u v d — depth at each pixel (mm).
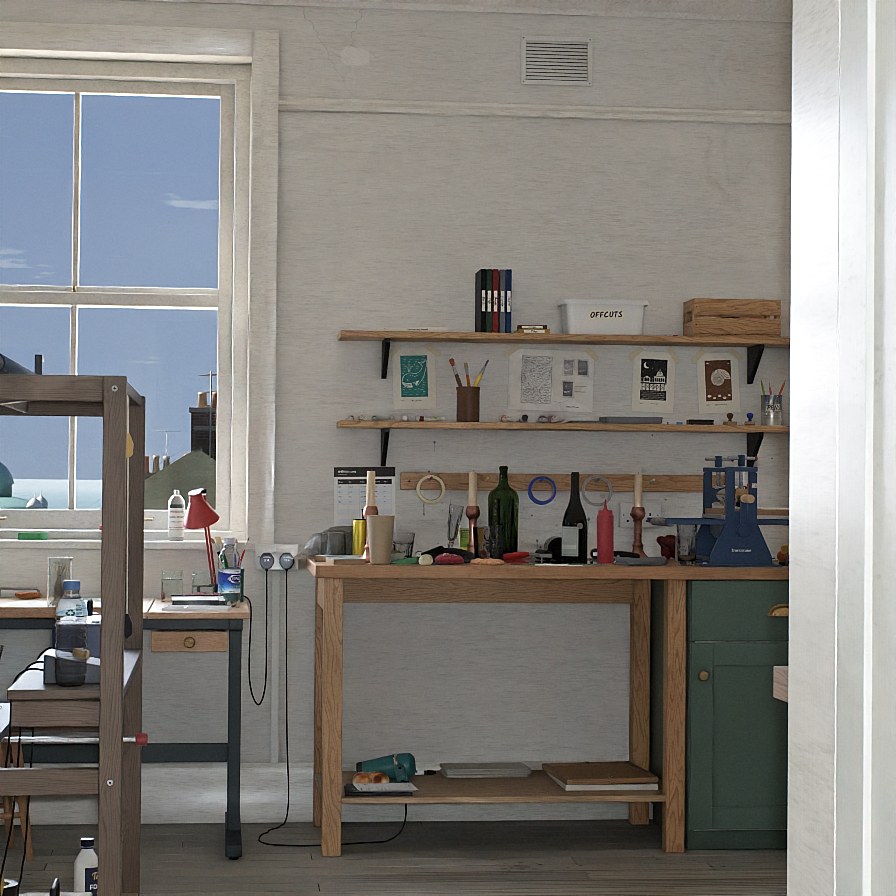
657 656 6979
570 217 7166
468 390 6978
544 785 6691
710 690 6497
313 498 7054
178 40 7006
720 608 6505
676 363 7198
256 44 7041
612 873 6150
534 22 7163
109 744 3986
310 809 7015
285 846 6555
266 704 7026
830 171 2139
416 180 7109
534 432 7140
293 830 6852
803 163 2239
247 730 7018
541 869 6203
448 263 7117
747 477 7220
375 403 7082
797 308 2256
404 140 7107
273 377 7020
